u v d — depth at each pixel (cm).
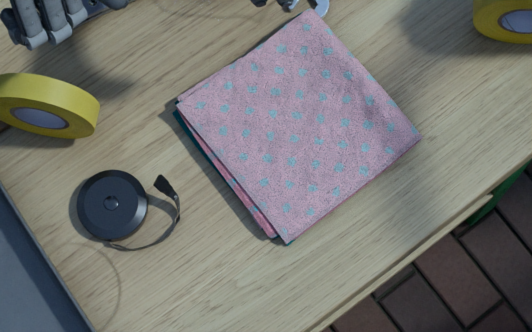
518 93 80.4
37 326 74.6
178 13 82.3
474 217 137.0
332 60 79.0
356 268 76.2
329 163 77.1
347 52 79.1
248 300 75.5
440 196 77.9
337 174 76.8
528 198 142.2
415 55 81.3
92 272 76.1
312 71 79.2
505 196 142.2
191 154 78.8
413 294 138.3
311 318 75.1
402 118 77.2
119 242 76.7
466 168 78.6
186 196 77.8
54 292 75.4
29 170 78.4
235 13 82.3
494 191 124.8
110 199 76.3
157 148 78.9
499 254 139.9
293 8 82.1
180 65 80.9
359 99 78.1
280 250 76.6
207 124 77.9
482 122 79.7
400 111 77.6
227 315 75.2
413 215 77.5
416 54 81.3
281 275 76.1
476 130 79.5
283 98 78.6
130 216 76.1
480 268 139.9
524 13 80.0
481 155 78.9
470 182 78.2
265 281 75.9
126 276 76.0
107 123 79.5
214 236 76.9
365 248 76.7
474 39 81.7
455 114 79.8
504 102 80.2
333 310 76.4
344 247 76.7
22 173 78.3
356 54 81.3
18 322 74.7
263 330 74.9
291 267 76.3
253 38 81.6
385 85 80.5
